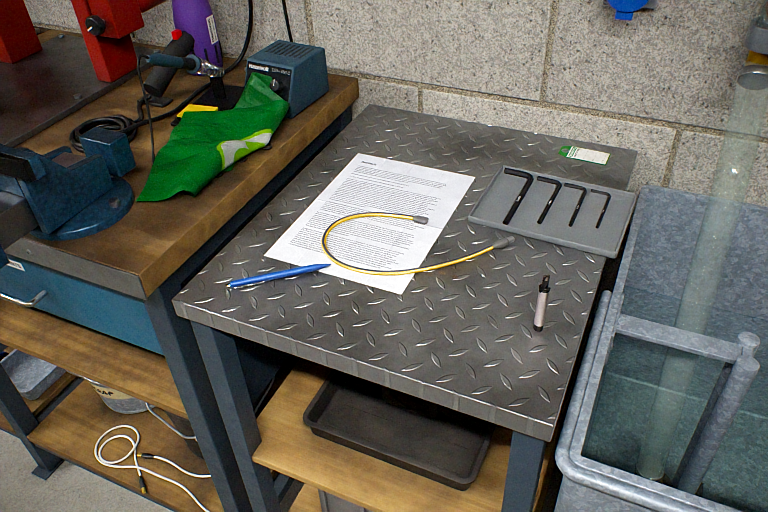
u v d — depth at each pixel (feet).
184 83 4.038
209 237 2.995
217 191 3.072
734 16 2.958
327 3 3.809
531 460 2.409
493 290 2.702
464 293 2.695
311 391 3.790
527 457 2.408
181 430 4.460
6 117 3.684
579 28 3.283
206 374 3.309
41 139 3.545
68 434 4.959
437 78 3.792
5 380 4.667
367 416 3.622
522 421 2.230
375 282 2.766
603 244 2.886
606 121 3.512
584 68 3.394
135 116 3.714
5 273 3.396
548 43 3.402
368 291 2.729
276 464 3.423
